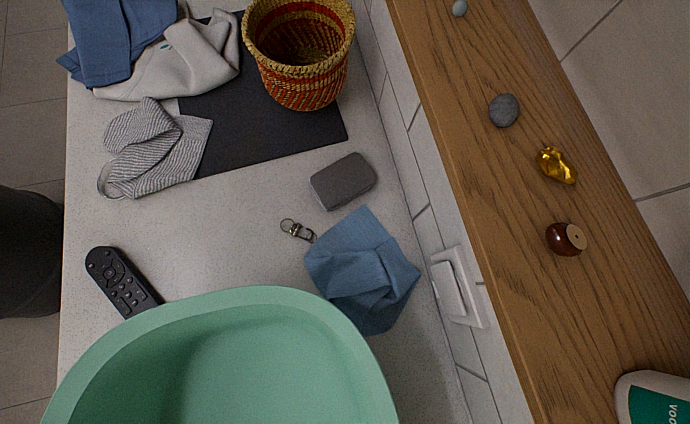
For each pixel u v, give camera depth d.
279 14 0.446
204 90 0.508
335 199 0.452
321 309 0.304
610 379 0.227
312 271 0.430
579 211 0.264
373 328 0.419
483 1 0.331
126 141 0.477
